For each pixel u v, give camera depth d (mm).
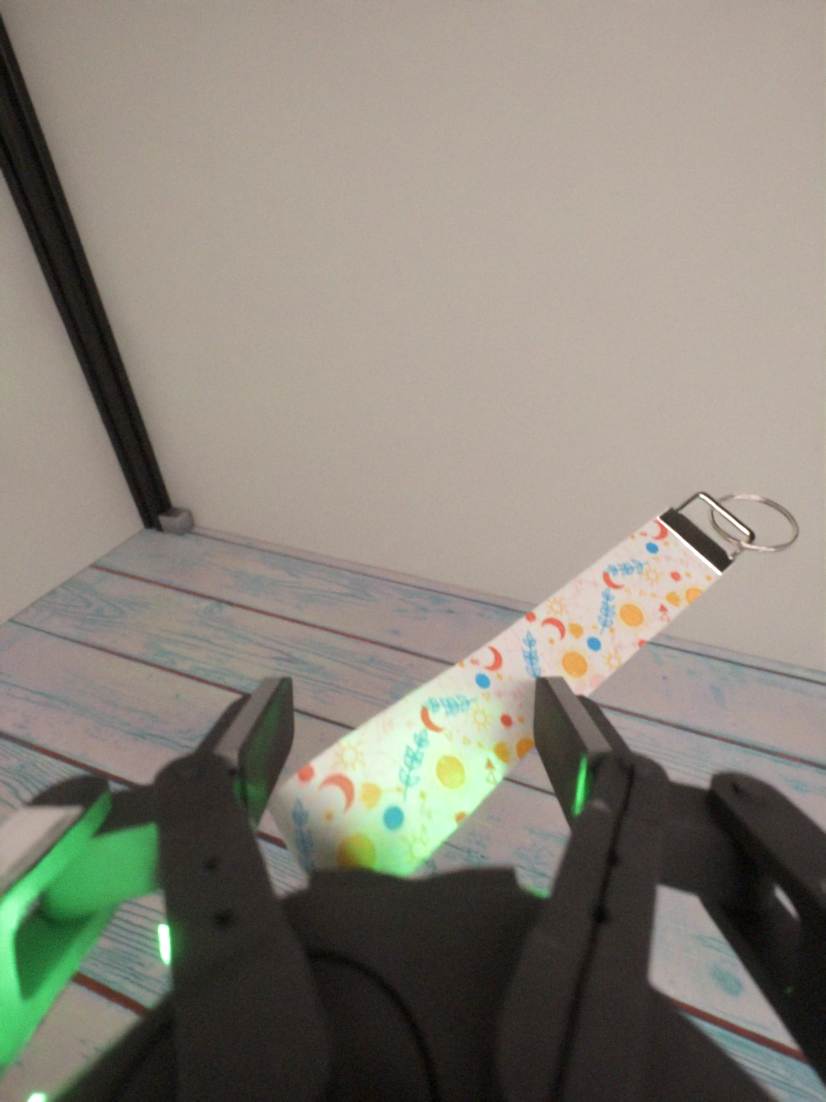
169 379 522
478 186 340
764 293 325
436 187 348
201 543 615
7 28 380
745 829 79
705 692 450
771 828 78
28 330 460
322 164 363
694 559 181
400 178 352
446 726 130
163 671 450
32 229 438
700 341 351
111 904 84
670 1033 51
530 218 341
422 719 128
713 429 381
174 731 401
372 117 337
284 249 406
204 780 88
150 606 519
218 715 414
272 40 331
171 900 59
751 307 331
